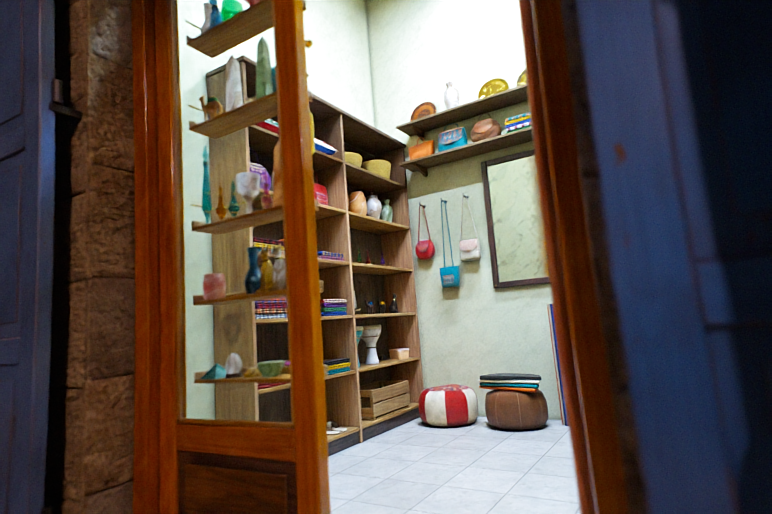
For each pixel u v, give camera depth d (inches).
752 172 21.75
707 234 22.56
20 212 59.11
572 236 34.65
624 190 24.08
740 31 22.43
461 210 154.83
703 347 21.92
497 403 126.65
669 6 24.17
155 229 62.87
